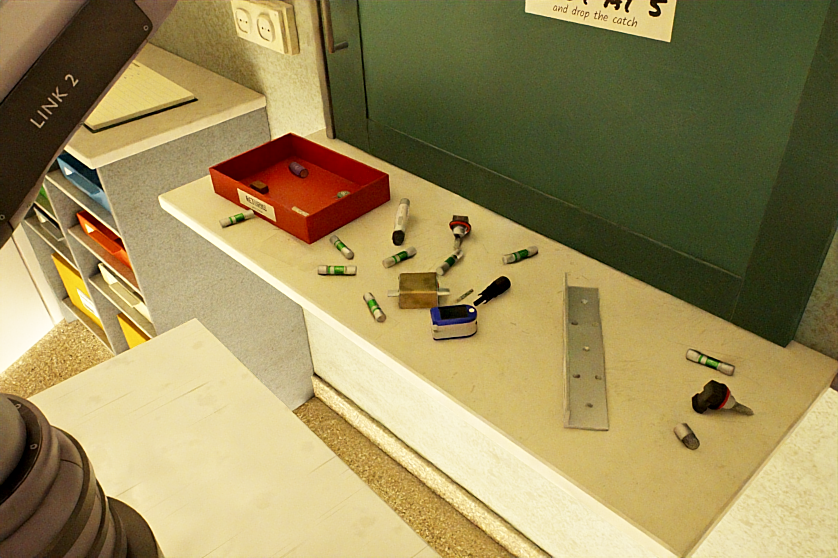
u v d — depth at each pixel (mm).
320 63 1268
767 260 832
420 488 1837
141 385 856
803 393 818
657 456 754
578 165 971
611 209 966
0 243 444
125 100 1477
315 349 1973
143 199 1434
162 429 801
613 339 898
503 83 997
